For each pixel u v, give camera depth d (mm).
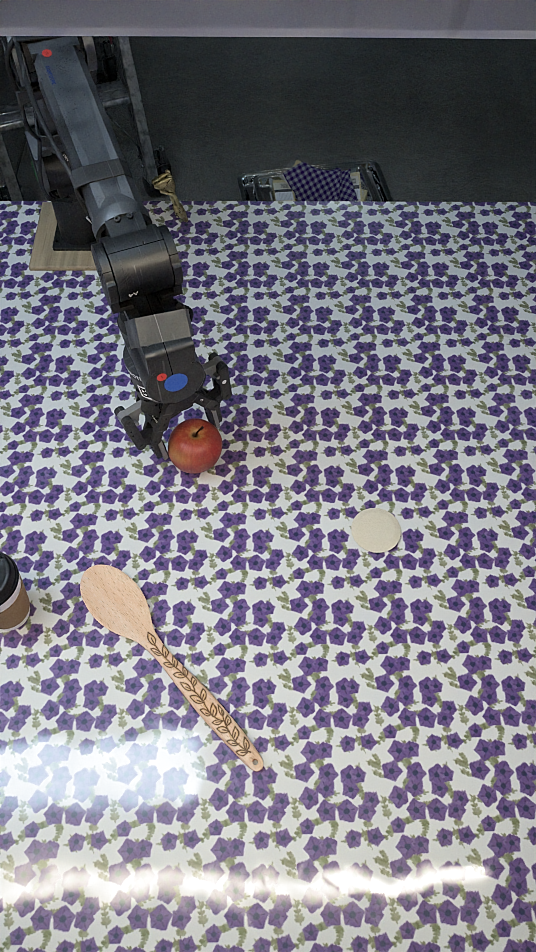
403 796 764
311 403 1012
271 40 2757
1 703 805
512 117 2543
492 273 1140
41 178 985
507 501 940
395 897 718
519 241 1177
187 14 55
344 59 2701
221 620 856
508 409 1012
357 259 1151
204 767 775
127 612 852
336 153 2432
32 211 1196
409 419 1001
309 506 932
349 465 963
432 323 1088
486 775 775
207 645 841
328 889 721
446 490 947
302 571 888
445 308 1103
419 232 1184
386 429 992
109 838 740
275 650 839
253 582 880
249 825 748
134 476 951
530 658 838
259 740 790
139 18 55
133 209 690
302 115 2531
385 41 2764
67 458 963
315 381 1031
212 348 1058
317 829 747
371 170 2381
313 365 1045
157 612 860
